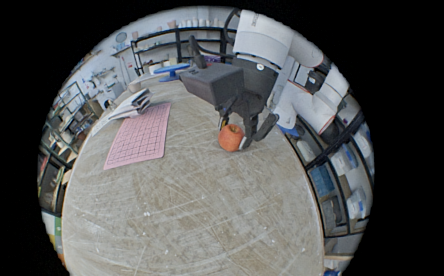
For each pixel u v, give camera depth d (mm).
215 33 1006
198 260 150
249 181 217
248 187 211
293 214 179
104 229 159
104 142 290
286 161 242
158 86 522
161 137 274
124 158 245
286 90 272
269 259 142
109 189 206
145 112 349
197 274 136
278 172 227
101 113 1995
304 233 155
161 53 1339
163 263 143
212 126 295
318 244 133
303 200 191
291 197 197
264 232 169
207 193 207
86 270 84
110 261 125
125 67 1292
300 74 809
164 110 343
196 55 66
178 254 154
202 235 171
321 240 136
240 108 160
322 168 985
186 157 245
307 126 916
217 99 89
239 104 157
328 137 666
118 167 235
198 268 142
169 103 370
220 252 156
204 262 148
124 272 120
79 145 880
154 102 393
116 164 237
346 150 422
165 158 244
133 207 190
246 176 223
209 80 69
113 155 252
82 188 202
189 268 142
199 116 319
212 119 311
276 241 157
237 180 219
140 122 317
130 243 155
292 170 229
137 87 488
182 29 775
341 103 317
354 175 440
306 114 249
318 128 226
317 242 136
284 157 248
